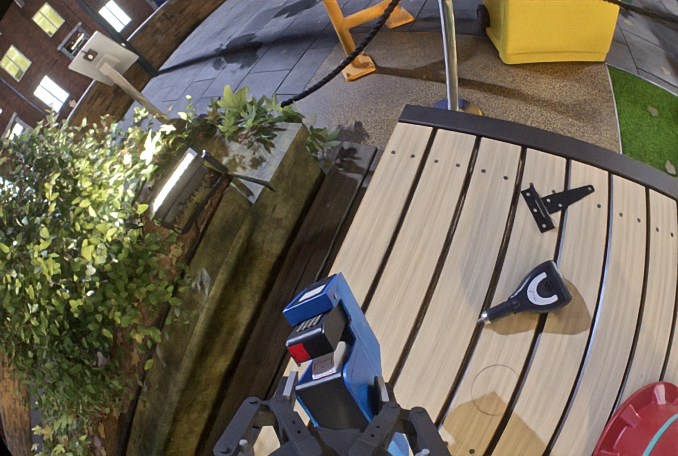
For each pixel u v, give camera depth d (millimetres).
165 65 3891
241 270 740
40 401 292
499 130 434
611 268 290
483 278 360
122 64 1005
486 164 421
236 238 672
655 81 940
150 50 3770
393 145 498
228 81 2431
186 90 2817
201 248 704
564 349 283
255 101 913
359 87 1692
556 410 255
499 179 404
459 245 390
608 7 780
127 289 528
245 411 149
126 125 3406
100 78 963
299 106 1823
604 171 338
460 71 1468
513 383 293
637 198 300
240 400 713
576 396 251
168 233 809
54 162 481
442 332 353
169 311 680
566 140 381
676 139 811
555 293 285
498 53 1430
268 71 2213
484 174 416
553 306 281
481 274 363
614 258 293
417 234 419
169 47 4071
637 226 289
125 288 523
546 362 286
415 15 1860
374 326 389
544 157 388
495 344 322
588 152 359
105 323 567
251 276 784
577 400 248
